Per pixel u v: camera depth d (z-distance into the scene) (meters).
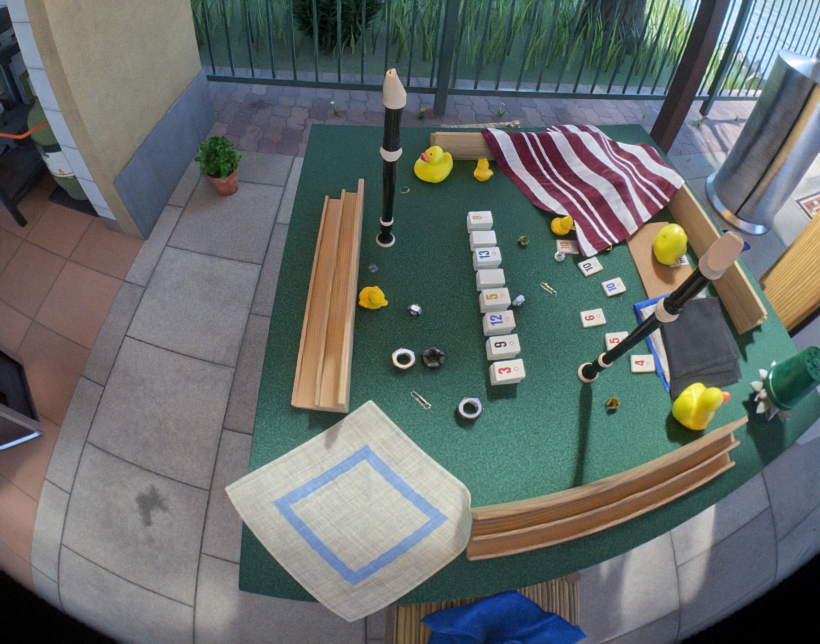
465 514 0.196
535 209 0.663
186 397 0.656
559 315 0.457
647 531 0.125
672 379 0.315
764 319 0.343
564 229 0.592
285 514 0.191
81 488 0.275
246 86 2.160
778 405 0.183
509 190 0.710
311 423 0.308
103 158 0.936
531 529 0.161
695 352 0.340
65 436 0.392
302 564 0.133
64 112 0.836
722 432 0.185
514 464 0.259
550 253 0.568
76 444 0.389
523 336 0.431
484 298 0.467
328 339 0.396
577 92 2.013
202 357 0.785
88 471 0.334
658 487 0.166
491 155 0.783
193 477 0.448
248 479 0.223
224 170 1.313
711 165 1.638
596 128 0.902
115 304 0.851
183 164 1.464
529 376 0.372
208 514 0.363
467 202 0.680
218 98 2.021
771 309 0.365
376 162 0.769
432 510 0.210
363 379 0.372
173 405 0.622
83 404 0.510
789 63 1.012
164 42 1.322
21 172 1.073
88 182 0.981
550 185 0.718
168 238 1.152
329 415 0.321
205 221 1.261
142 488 0.364
